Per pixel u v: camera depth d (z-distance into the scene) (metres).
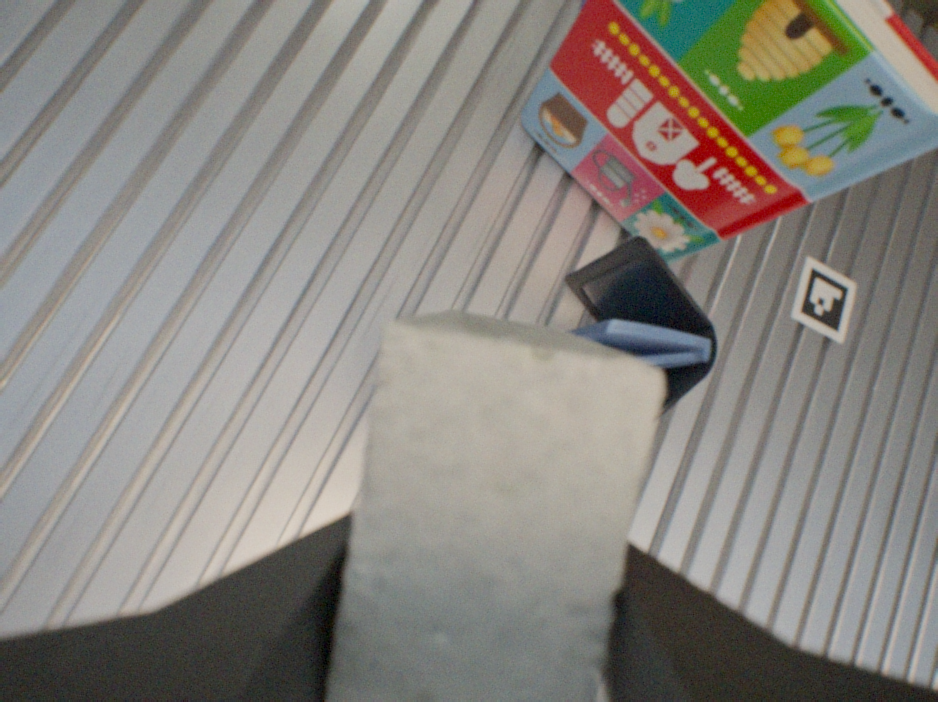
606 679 0.078
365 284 0.354
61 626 0.055
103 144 0.319
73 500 0.286
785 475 0.424
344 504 0.325
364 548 0.071
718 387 0.412
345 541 0.083
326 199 0.341
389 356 0.069
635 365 0.069
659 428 0.403
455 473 0.070
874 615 0.430
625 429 0.069
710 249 0.422
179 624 0.057
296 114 0.342
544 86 0.336
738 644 0.059
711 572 0.391
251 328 0.320
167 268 0.311
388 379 0.069
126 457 0.295
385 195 0.353
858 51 0.207
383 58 0.362
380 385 0.070
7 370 0.294
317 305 0.333
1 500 0.277
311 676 0.068
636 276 0.310
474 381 0.068
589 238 0.393
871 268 0.470
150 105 0.318
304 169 0.339
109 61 0.314
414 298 0.363
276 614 0.060
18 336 0.288
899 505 0.450
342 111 0.350
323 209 0.340
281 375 0.322
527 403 0.069
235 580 0.067
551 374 0.069
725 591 0.393
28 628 0.274
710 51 0.246
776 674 0.054
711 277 0.420
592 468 0.070
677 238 0.368
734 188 0.300
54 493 0.284
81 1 0.313
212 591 0.064
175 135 0.331
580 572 0.071
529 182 0.384
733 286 0.425
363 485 0.071
